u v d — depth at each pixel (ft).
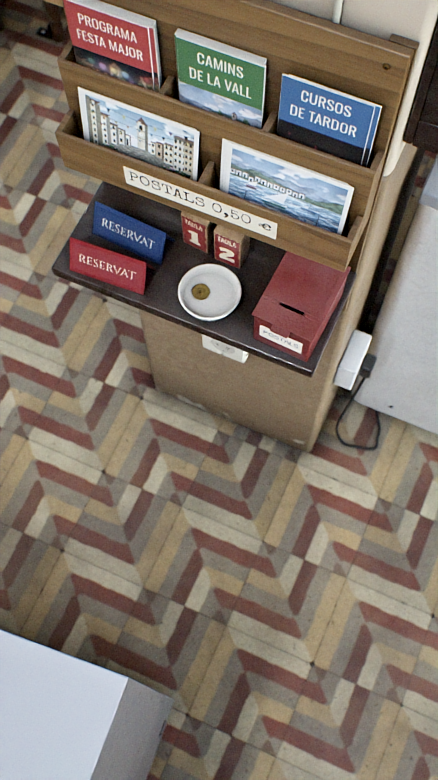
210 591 6.122
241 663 5.943
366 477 6.420
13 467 6.458
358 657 5.956
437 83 2.743
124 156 3.294
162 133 3.223
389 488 6.390
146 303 3.784
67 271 3.843
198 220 3.669
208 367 5.743
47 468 6.454
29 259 7.100
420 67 2.703
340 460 6.468
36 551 6.230
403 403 6.148
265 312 3.502
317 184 3.106
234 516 6.316
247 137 3.063
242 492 6.382
